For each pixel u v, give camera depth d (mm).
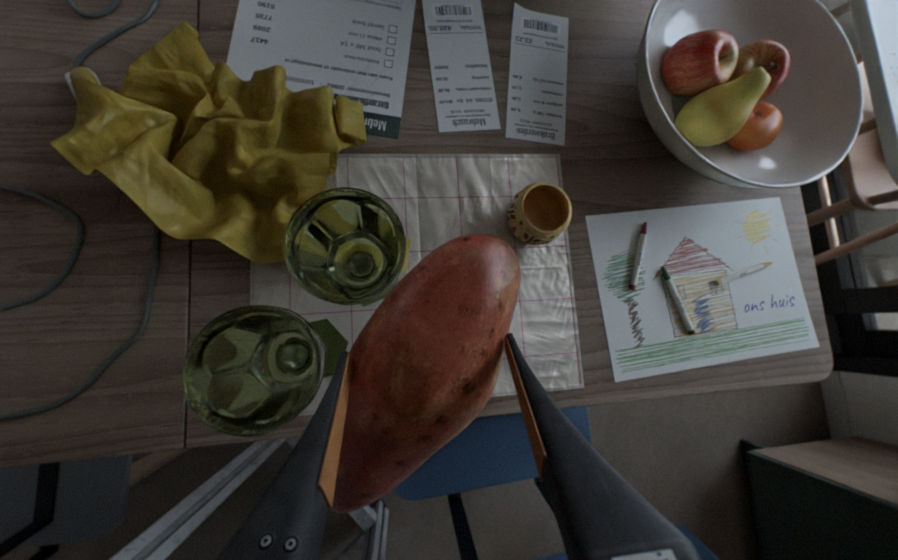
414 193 458
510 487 1146
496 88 495
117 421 381
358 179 450
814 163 459
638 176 507
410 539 1086
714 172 423
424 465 694
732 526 1229
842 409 1285
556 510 133
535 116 497
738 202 524
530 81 503
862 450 1122
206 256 415
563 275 470
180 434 387
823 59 488
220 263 416
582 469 134
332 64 467
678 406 1261
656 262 493
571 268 473
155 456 748
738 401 1295
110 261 400
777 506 1080
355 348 206
